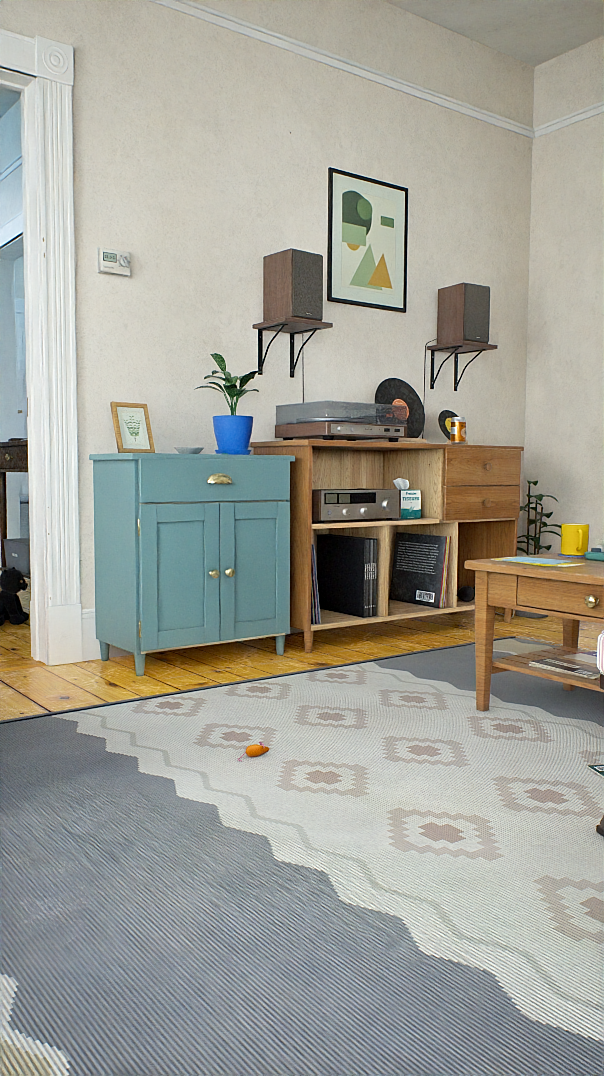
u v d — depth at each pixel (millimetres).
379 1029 1075
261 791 1869
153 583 2904
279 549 3204
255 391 3548
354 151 3765
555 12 3896
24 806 1782
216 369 3431
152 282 3241
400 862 1534
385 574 3509
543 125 4364
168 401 3315
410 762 2061
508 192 4368
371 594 3506
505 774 1982
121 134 3127
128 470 2889
